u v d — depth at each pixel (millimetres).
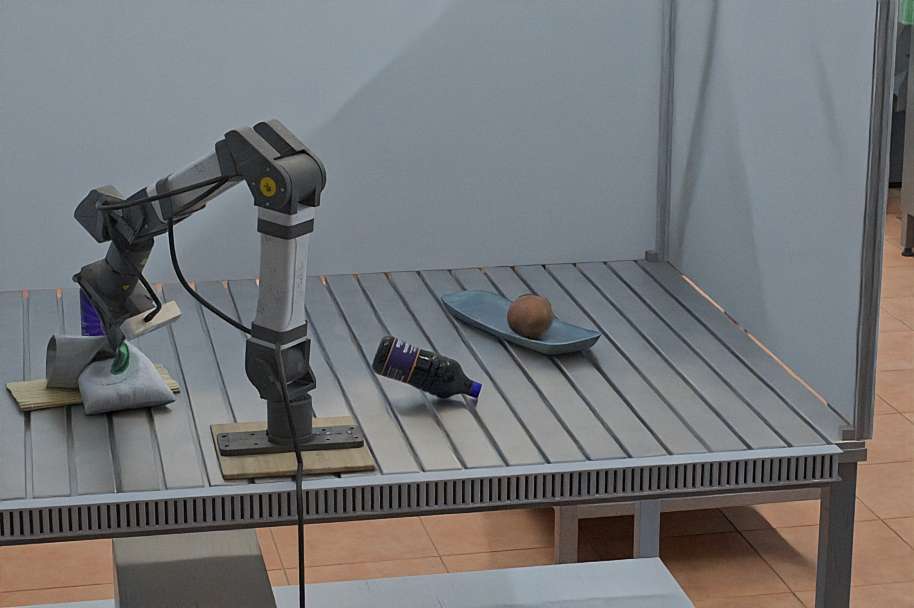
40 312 3655
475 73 3839
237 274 3854
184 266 3830
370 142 3836
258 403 3201
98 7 3677
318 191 2912
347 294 3767
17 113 3699
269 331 2936
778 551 4742
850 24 3041
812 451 3018
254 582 3358
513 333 3532
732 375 3336
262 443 2979
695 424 3116
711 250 3728
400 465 2951
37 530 2817
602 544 4778
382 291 3786
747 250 3537
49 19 3666
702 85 3729
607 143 3923
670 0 3857
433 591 3959
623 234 3978
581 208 3948
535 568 4063
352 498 2895
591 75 3882
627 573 4041
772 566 4661
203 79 3746
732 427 3111
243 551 3476
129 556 3455
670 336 3533
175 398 3176
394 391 3256
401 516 2957
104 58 3702
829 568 3111
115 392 3142
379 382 3304
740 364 3390
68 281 3797
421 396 3271
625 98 3907
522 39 3839
